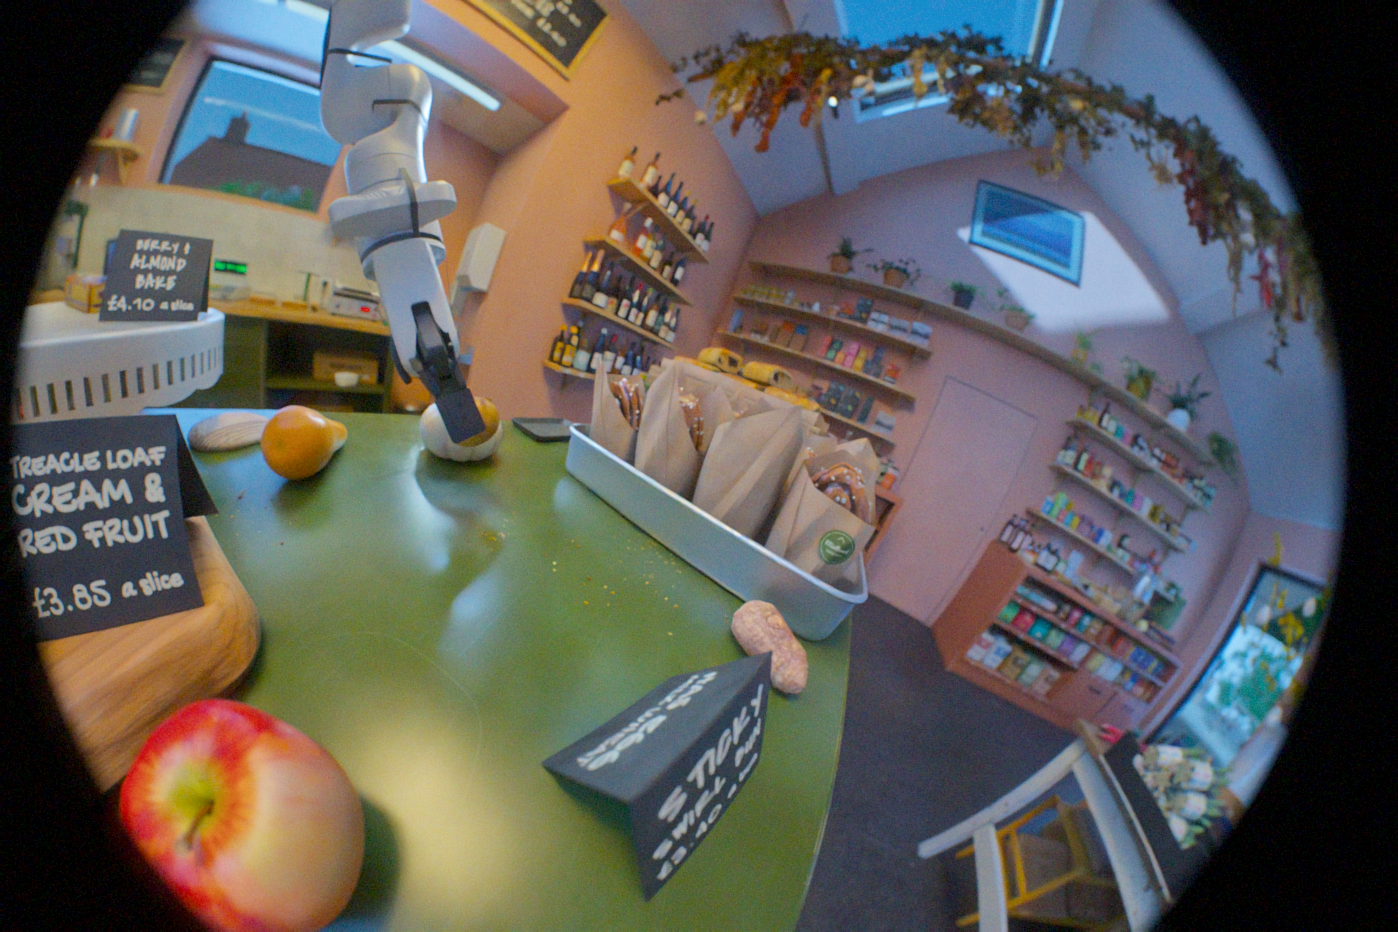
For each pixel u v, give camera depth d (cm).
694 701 10.9
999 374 161.1
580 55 75.1
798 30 69.1
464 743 8.6
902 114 122.8
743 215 241.3
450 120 98.7
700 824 7.6
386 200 10.8
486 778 7.7
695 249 191.9
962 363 177.8
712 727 8.2
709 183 189.5
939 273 179.0
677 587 26.5
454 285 134.5
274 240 63.2
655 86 112.1
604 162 124.9
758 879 6.1
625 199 146.3
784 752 13.2
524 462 38.7
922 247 183.3
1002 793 50.3
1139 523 85.9
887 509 181.3
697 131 152.9
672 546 31.4
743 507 29.0
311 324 81.7
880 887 29.5
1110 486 106.3
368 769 5.3
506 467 35.3
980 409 172.2
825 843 46.4
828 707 17.1
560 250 137.4
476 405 21.7
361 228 11.2
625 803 8.8
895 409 211.0
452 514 23.0
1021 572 118.1
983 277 158.3
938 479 193.2
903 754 79.3
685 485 34.4
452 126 104.8
